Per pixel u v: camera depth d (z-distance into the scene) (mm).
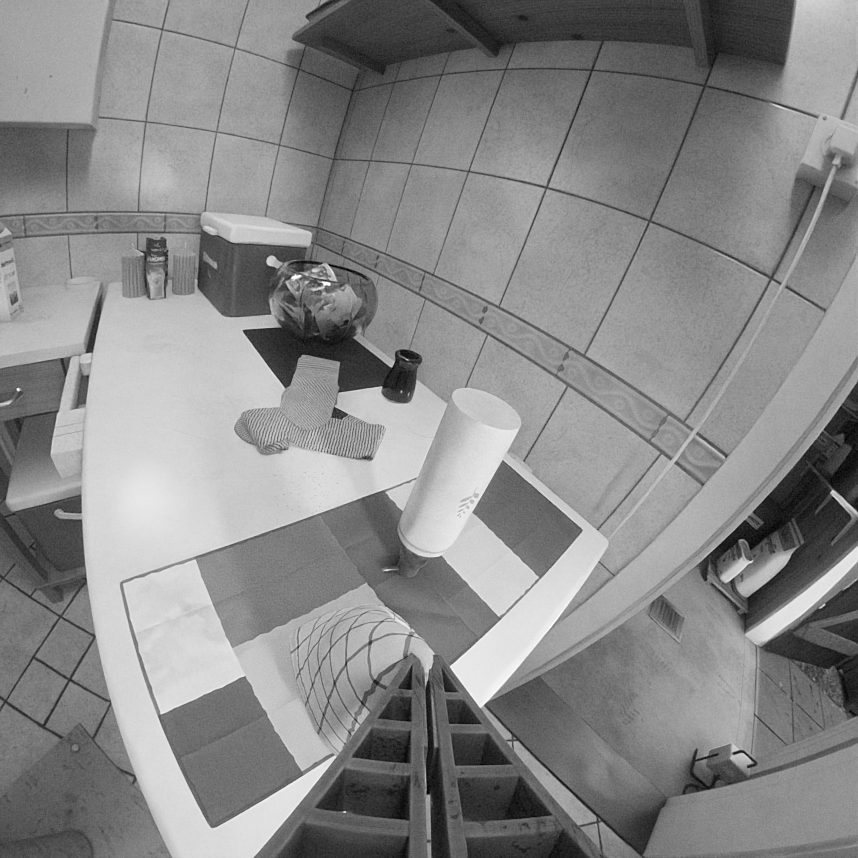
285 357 635
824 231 235
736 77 235
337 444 471
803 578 1232
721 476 405
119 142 525
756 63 206
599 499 578
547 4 299
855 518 1040
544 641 708
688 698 1042
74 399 378
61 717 462
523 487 532
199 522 305
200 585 254
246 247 642
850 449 1201
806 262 265
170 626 214
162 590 234
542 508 502
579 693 1024
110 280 730
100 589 208
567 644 660
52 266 583
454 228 686
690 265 388
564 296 552
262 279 721
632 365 493
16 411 420
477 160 598
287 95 715
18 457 580
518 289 615
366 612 193
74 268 633
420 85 636
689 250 383
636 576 529
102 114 450
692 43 228
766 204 281
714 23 190
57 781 339
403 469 481
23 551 549
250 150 772
